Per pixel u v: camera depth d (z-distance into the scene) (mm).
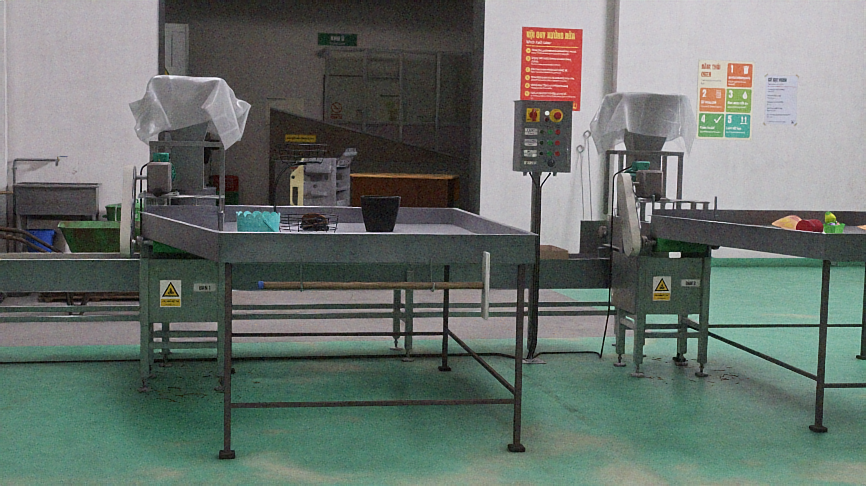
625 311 6539
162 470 4332
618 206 6610
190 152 6053
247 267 6366
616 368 6497
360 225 6062
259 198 18209
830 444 4927
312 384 5901
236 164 18087
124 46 10677
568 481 4304
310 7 18120
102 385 5770
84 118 10657
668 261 6273
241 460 4488
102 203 10757
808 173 12273
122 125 10735
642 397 5764
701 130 11965
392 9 18397
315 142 16201
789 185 12238
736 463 4599
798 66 12141
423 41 18548
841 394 5937
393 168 15536
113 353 6617
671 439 4952
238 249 4429
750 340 7538
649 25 11591
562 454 4676
